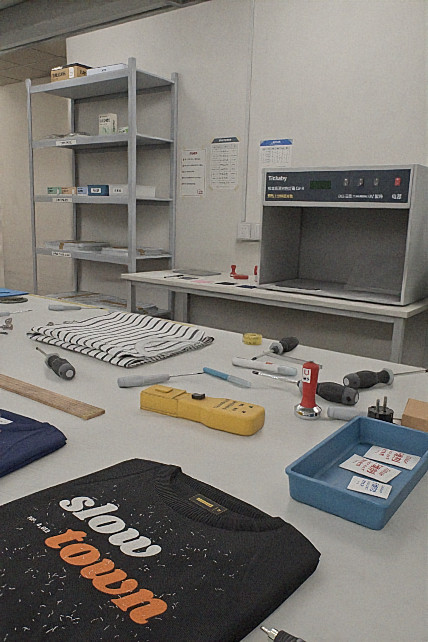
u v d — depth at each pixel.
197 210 3.355
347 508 0.540
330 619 0.411
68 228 5.979
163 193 3.503
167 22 3.290
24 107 6.146
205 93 3.195
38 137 6.071
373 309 2.159
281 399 0.900
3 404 0.836
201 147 3.268
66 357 1.112
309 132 2.833
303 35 2.778
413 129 2.519
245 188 3.105
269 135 2.978
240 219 3.171
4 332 1.280
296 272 2.868
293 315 3.047
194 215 3.374
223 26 3.057
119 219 3.782
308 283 2.689
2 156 6.537
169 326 1.301
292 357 1.138
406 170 2.091
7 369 1.017
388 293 2.409
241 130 3.082
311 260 2.823
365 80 2.620
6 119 6.384
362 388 0.971
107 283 3.952
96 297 3.799
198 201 3.340
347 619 0.412
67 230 5.994
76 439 0.718
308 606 0.424
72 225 4.098
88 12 0.787
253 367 1.065
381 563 0.480
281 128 2.928
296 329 3.048
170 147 3.368
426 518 0.555
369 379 0.961
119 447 0.698
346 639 0.392
